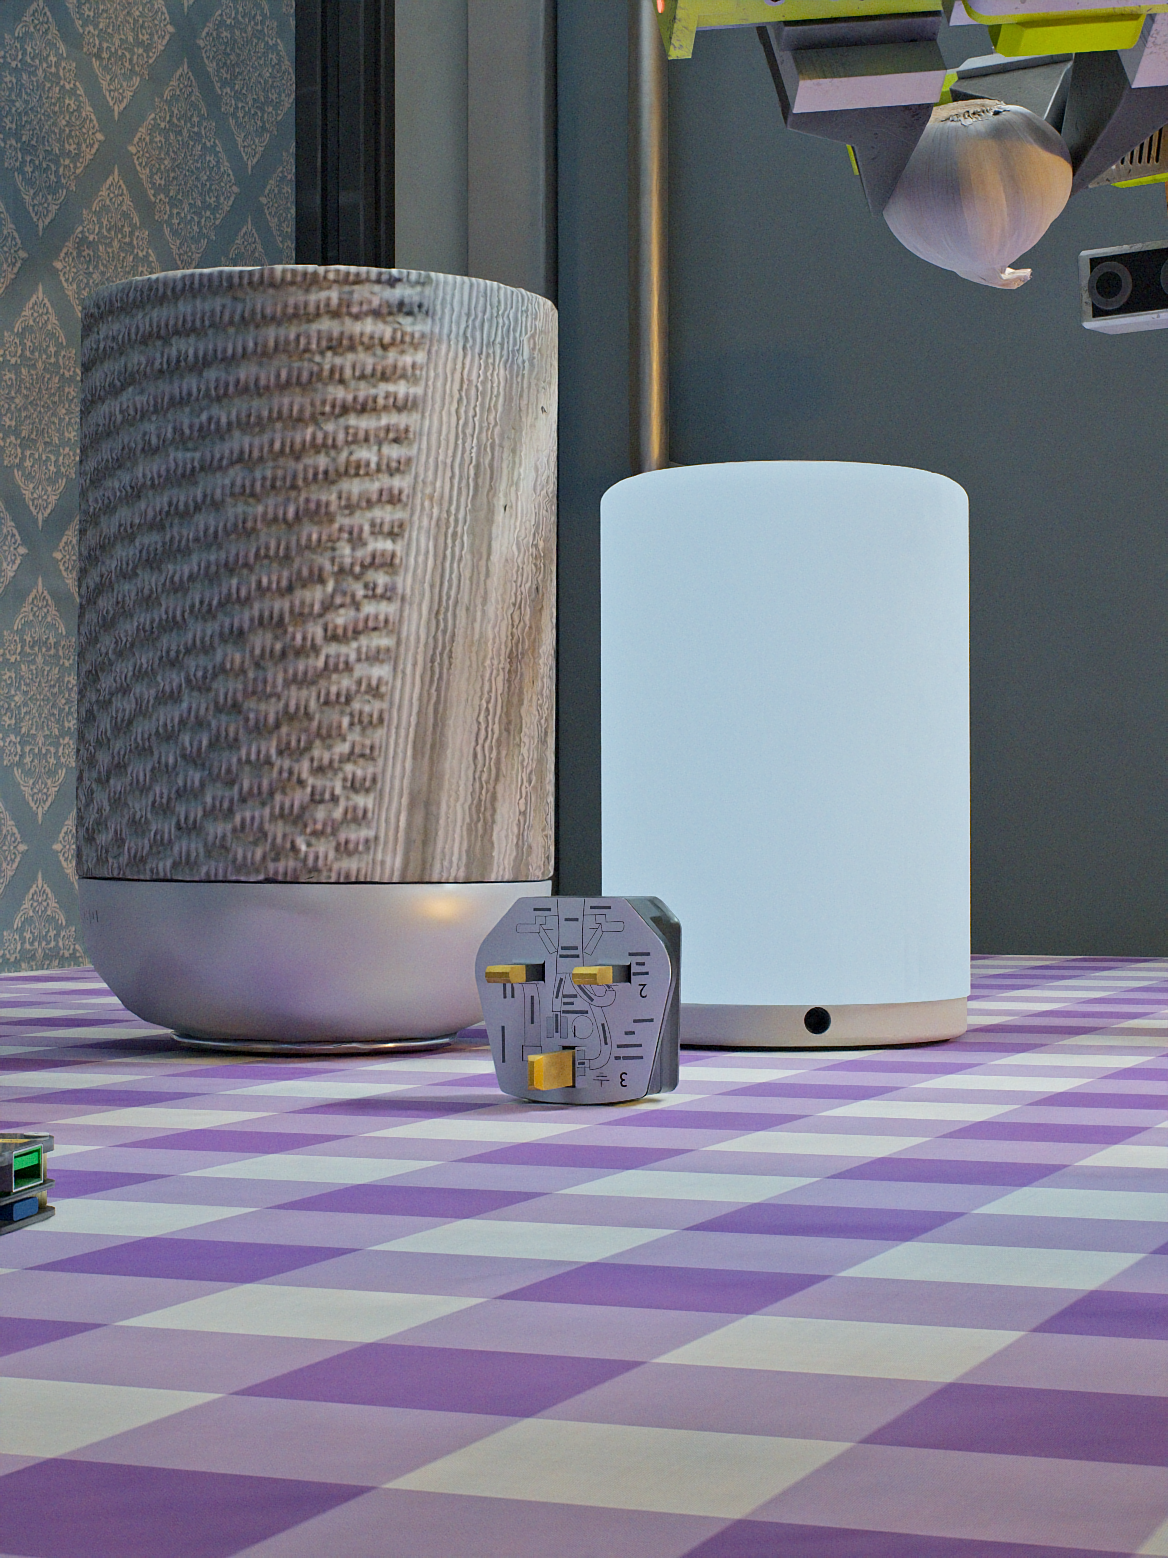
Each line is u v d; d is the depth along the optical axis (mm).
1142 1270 462
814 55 749
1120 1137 652
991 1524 297
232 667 846
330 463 846
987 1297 437
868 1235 502
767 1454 330
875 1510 303
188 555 851
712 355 1743
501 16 1785
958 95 916
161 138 1477
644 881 907
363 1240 497
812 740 887
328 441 845
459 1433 342
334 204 1606
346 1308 429
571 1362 386
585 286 1774
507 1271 463
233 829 845
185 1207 540
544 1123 685
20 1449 334
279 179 1590
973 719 1680
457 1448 334
